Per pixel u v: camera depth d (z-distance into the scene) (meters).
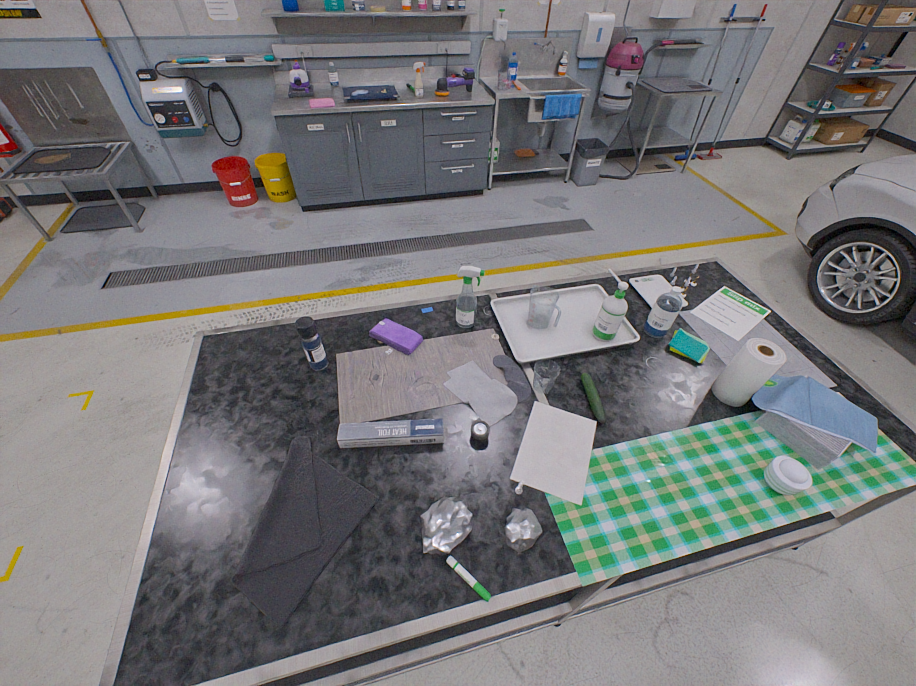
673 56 4.178
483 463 1.211
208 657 0.879
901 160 2.834
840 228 2.821
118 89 3.273
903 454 1.271
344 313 1.646
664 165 4.715
